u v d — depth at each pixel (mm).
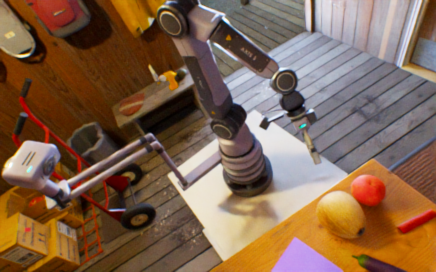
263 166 978
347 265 643
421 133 1778
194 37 589
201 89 720
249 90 2573
